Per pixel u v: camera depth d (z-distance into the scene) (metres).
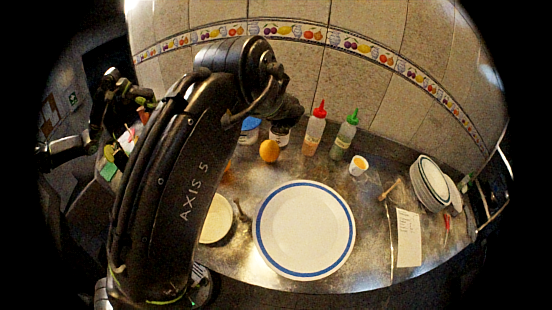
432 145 0.390
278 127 0.278
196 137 0.067
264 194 0.374
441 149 0.373
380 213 0.333
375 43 0.259
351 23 0.244
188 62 0.439
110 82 0.167
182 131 0.058
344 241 0.274
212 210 0.317
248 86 0.093
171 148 0.054
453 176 0.393
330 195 0.366
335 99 0.441
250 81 0.090
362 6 0.187
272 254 0.255
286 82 0.123
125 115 2.412
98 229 0.406
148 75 0.497
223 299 0.620
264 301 0.649
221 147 0.090
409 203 0.347
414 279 0.520
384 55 0.273
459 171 0.350
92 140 0.199
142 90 0.286
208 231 0.280
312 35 0.310
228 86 0.079
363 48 0.288
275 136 0.463
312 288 0.206
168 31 0.324
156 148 0.053
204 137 0.073
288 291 0.203
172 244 0.056
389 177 0.435
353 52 0.309
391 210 0.336
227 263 0.239
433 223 0.264
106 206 0.513
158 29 0.307
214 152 0.084
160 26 0.298
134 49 0.364
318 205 0.351
